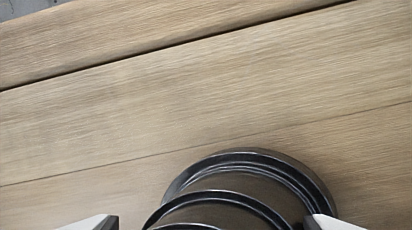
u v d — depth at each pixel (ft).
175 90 0.575
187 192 0.454
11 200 0.636
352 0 0.534
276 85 0.552
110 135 0.598
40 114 0.614
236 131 0.566
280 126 0.556
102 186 0.607
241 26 0.557
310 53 0.540
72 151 0.610
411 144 0.529
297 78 0.546
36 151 0.620
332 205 0.522
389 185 0.538
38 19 0.601
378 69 0.528
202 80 0.568
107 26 0.583
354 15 0.527
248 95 0.559
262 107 0.557
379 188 0.541
